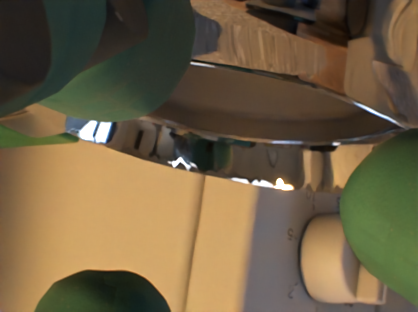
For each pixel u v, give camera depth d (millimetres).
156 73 94
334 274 385
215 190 388
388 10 180
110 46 78
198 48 160
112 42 77
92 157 445
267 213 380
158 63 93
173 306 384
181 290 385
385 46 178
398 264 104
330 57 165
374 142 231
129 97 93
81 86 85
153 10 87
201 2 167
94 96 89
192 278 383
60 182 456
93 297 114
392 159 107
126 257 410
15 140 355
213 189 389
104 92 89
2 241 473
